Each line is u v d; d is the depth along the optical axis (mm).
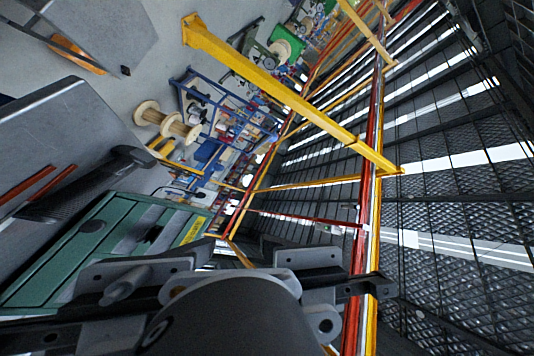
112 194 254
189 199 669
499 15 6716
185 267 70
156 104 1614
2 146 109
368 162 3268
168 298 53
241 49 2579
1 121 101
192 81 1765
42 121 120
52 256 211
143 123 1626
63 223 221
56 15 353
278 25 3945
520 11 5668
